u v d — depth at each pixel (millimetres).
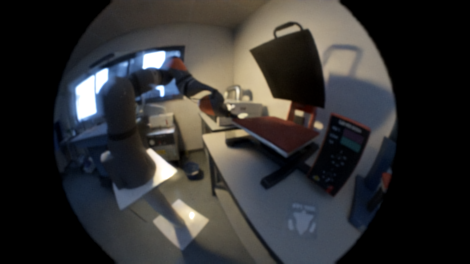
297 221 146
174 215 487
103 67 533
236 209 676
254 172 381
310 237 76
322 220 104
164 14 527
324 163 199
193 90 523
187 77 497
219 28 1167
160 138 1118
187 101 1494
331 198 158
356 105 205
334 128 168
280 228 145
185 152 1671
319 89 277
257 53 421
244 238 408
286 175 309
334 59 253
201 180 1223
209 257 306
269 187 276
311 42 156
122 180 213
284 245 90
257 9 592
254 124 464
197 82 528
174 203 808
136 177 252
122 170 214
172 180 1148
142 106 1204
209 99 546
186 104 1505
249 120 533
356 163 85
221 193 850
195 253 326
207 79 1503
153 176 330
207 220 681
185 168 1284
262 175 361
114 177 186
